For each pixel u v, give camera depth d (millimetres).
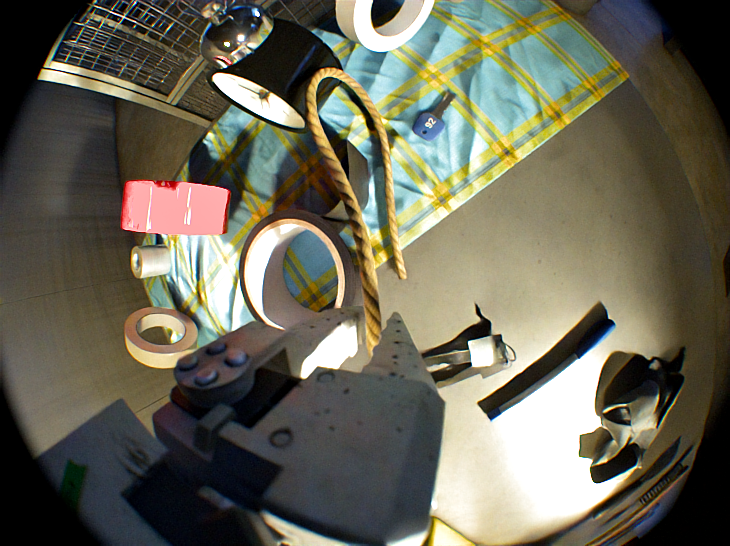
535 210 173
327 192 214
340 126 205
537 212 173
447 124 182
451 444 211
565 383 177
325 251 220
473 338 197
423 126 185
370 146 200
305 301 231
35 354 444
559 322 176
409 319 209
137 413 955
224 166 241
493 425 199
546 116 158
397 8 173
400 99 189
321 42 126
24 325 421
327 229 164
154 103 452
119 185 1627
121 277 1354
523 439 191
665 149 116
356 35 141
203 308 271
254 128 227
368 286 108
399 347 83
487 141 176
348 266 163
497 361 182
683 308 125
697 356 112
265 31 101
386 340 89
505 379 192
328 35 195
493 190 181
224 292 258
